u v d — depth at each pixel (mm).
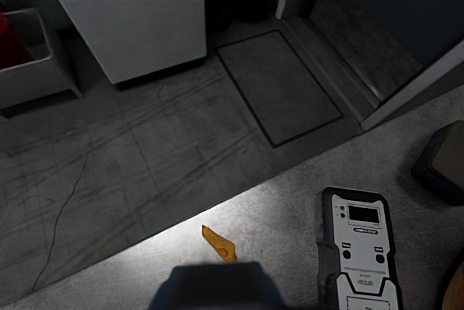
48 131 1174
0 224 989
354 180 268
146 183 1113
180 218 1063
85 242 990
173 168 1155
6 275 919
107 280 208
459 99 333
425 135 303
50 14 1276
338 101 1416
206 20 1456
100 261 214
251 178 1170
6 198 1032
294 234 238
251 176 1174
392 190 267
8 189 1048
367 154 284
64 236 992
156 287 209
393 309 198
